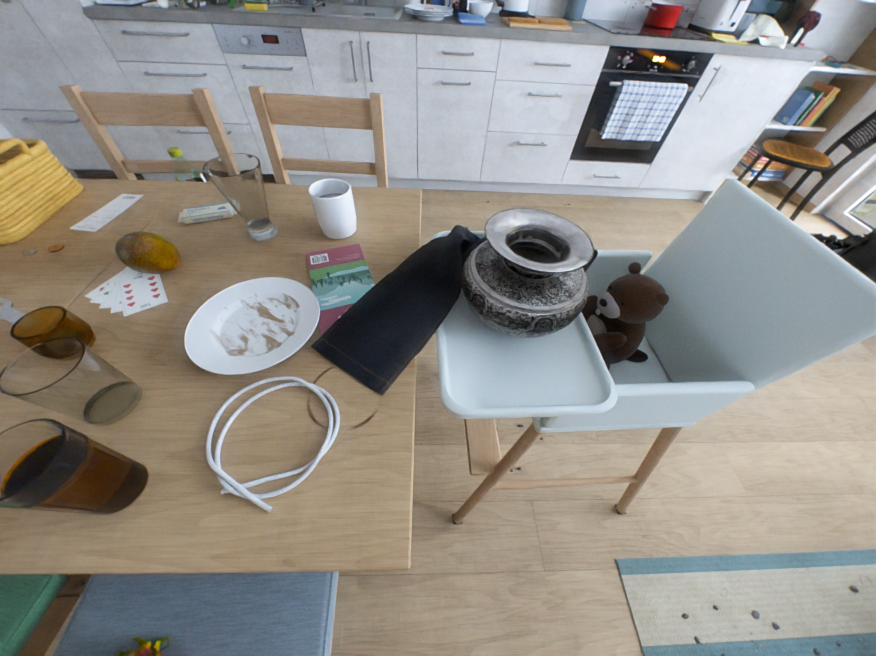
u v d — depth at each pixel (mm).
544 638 821
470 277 462
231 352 460
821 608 878
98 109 918
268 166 2085
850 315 410
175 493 348
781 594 895
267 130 1004
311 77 1714
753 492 1074
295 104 963
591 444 1156
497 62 1680
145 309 513
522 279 436
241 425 400
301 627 484
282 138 1949
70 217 663
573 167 2126
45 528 321
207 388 430
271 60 1644
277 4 1580
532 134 1957
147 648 444
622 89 1709
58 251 593
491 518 992
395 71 1693
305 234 660
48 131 1882
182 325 496
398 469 376
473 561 919
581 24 1774
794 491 1081
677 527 997
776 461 1145
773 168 2465
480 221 2058
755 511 1036
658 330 703
